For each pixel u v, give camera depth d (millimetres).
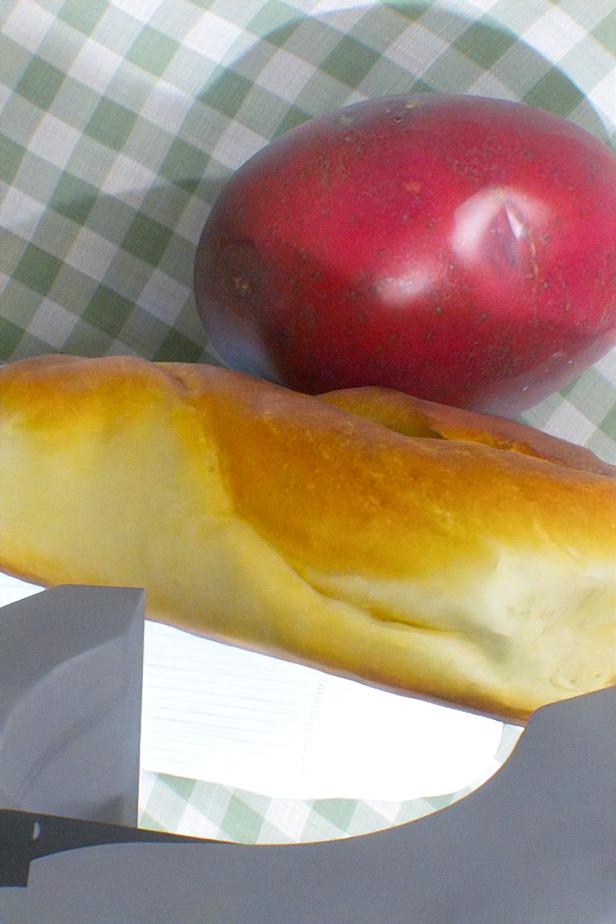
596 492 279
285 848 188
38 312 442
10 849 184
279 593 275
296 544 279
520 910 181
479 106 347
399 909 180
